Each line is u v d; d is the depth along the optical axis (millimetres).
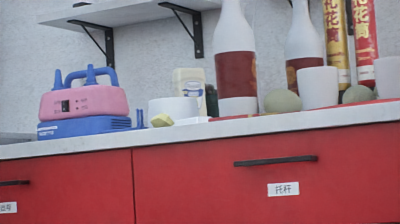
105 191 1797
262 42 2249
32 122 2602
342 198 1550
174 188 1718
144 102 2414
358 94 1723
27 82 2618
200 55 2328
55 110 1973
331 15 1910
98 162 1809
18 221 1904
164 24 2395
